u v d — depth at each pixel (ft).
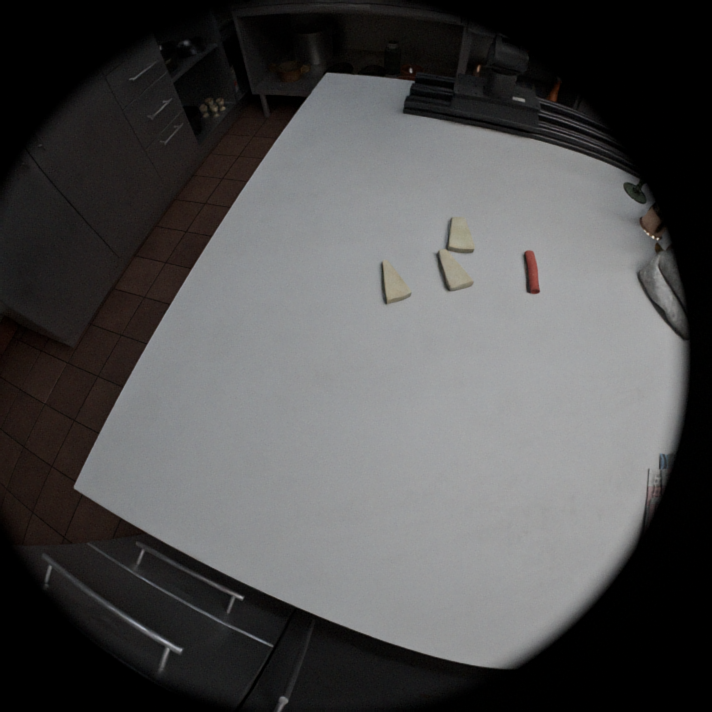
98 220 4.061
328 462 1.321
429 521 1.198
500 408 1.341
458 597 1.080
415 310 1.565
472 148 2.020
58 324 3.926
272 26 5.475
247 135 6.121
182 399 1.491
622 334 1.413
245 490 1.306
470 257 1.662
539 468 1.228
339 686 1.424
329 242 1.784
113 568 1.803
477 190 1.855
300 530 1.228
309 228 1.839
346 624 1.080
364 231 1.793
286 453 1.351
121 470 1.379
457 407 1.361
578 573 1.050
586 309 1.484
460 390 1.389
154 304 4.622
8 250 3.016
